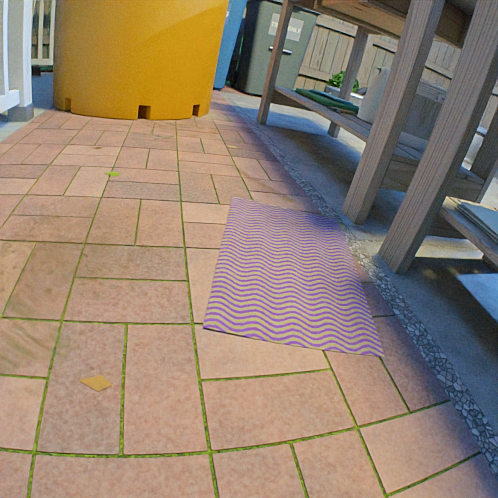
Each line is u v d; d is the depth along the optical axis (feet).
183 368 1.397
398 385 1.504
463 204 2.107
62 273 1.715
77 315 1.502
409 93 2.260
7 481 0.797
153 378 1.320
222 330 1.617
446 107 1.848
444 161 1.910
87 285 1.687
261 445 1.162
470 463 1.137
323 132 6.596
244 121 5.855
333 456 1.150
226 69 8.680
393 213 3.491
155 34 3.968
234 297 1.838
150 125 4.541
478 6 1.425
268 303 1.857
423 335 1.869
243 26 10.051
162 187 2.850
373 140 2.685
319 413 1.318
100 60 4.017
